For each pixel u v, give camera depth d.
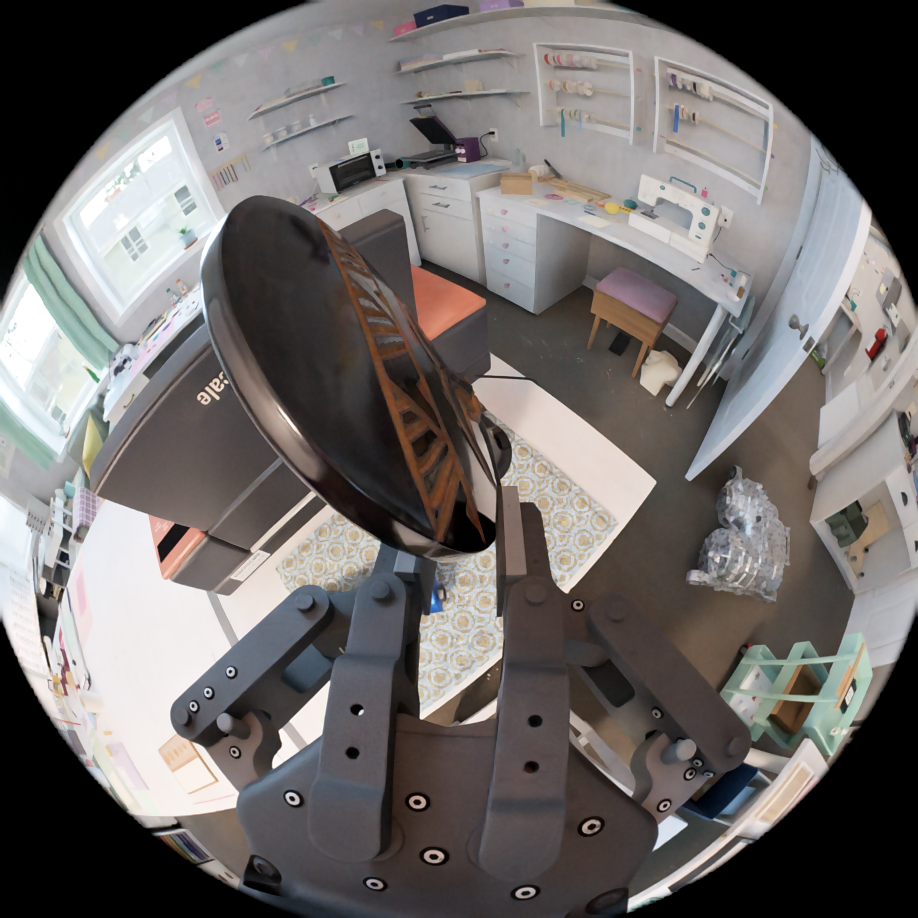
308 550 0.424
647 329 1.272
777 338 0.754
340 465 0.052
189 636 0.373
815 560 0.938
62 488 1.099
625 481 0.420
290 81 0.681
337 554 0.418
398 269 0.252
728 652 0.907
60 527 0.794
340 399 0.058
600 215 1.114
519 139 1.308
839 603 0.738
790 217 0.492
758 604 0.963
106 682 0.288
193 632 0.376
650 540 1.213
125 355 1.149
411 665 0.073
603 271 1.764
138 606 0.397
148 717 0.273
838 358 1.203
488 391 0.511
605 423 1.481
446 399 0.127
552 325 1.805
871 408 0.550
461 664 0.341
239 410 0.235
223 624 0.392
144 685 0.312
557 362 1.673
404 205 1.672
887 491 0.489
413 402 0.090
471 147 1.392
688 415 1.445
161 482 0.202
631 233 1.025
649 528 1.236
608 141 0.962
